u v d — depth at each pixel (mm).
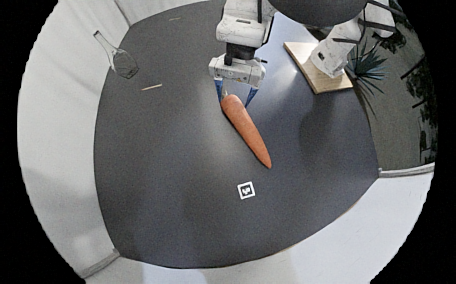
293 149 318
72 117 226
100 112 362
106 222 231
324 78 379
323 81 374
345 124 339
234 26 116
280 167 304
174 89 380
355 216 195
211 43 450
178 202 277
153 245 228
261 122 343
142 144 324
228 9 128
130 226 242
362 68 1152
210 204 277
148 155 314
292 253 202
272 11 121
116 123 346
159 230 248
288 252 213
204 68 405
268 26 137
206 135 332
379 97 1403
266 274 154
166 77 397
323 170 296
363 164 290
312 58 398
